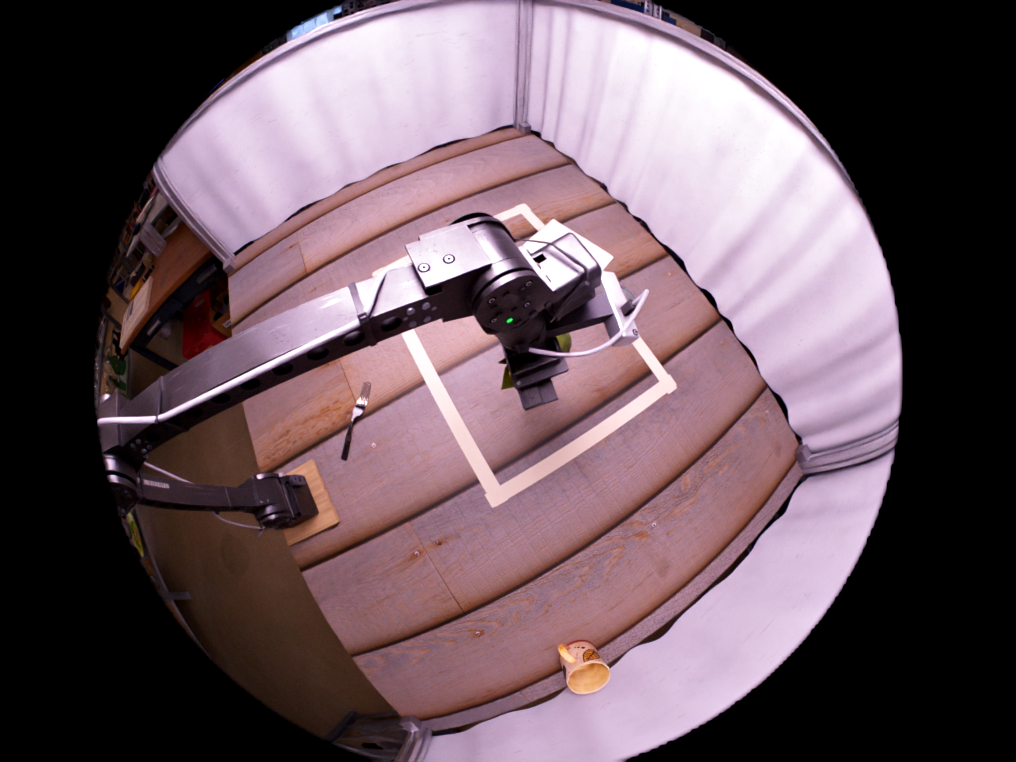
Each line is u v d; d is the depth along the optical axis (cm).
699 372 71.1
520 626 53.3
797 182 36.1
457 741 37.9
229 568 124.2
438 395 69.7
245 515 136.5
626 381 70.5
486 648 51.6
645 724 24.9
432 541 59.6
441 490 63.1
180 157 41.1
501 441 66.4
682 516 60.0
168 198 46.4
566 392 69.8
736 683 21.2
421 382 70.8
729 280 70.2
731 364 71.8
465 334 74.5
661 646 47.0
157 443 14.5
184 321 142.5
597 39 51.6
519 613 54.4
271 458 64.6
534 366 36.2
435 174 95.0
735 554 55.9
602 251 82.9
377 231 86.4
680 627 48.8
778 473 61.7
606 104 67.5
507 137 103.0
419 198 90.8
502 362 44.1
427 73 71.6
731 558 55.7
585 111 77.8
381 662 49.4
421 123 88.6
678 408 68.2
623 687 39.8
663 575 55.8
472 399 69.4
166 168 38.5
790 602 29.4
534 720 40.0
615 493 62.4
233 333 76.2
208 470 143.8
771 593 37.0
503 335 30.9
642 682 37.8
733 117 39.7
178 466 142.9
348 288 19.3
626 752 17.1
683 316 76.3
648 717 26.7
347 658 112.6
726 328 75.3
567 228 85.6
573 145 93.3
